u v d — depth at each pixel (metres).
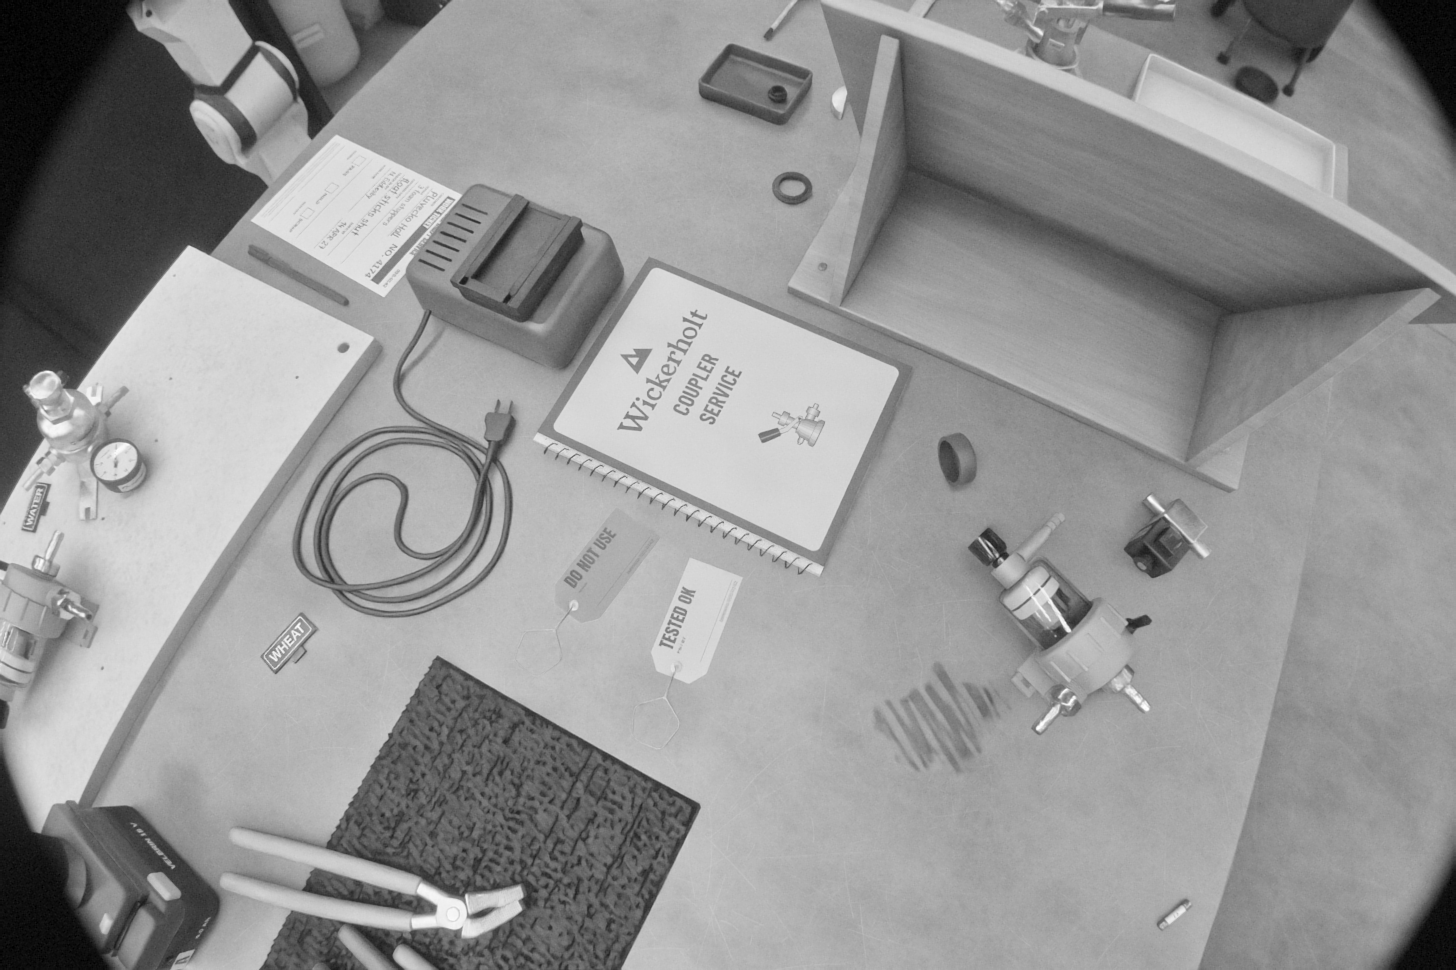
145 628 0.527
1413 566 1.541
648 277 0.659
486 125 0.737
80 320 1.497
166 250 1.654
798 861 0.501
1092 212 0.567
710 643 0.553
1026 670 0.546
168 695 0.527
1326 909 1.279
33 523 0.551
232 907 0.475
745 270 0.674
